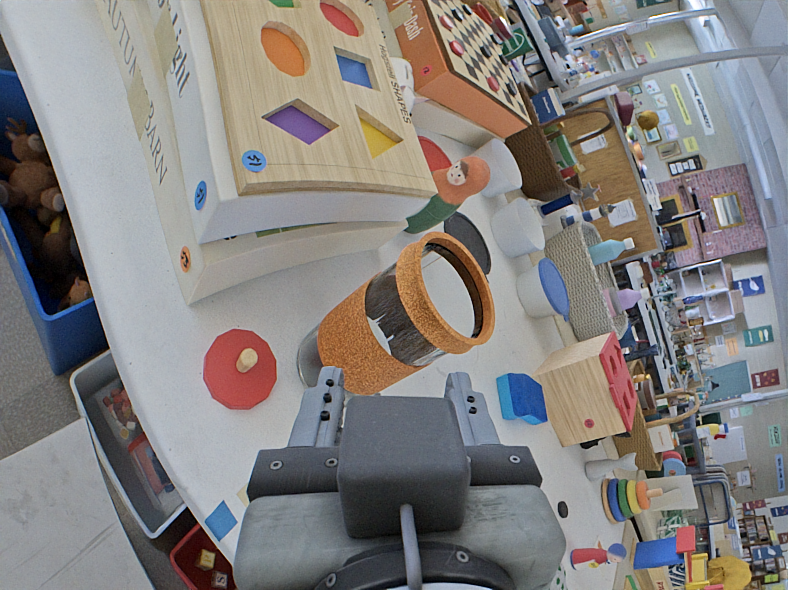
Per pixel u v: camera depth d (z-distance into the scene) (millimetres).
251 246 135
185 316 123
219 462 161
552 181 649
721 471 3200
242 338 168
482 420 153
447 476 81
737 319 6653
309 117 112
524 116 452
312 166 127
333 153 139
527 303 618
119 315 71
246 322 174
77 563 69
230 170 79
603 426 663
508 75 397
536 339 663
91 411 229
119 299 67
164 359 114
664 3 2535
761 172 3961
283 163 105
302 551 71
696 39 3147
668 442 1068
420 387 363
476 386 465
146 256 77
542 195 703
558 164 644
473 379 460
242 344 169
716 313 6645
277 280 195
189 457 139
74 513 70
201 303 134
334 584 69
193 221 85
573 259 749
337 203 175
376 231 252
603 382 607
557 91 4041
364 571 71
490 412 489
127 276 68
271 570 65
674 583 1504
